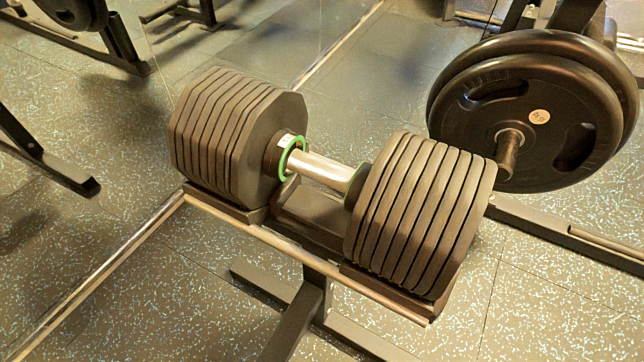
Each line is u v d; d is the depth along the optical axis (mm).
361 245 389
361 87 1714
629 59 1890
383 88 1710
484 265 1099
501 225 1197
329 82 1739
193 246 1131
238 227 523
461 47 1969
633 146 1457
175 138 459
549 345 950
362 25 2131
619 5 2314
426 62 1866
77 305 1006
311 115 1570
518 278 1073
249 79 469
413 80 1757
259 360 650
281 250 499
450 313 1000
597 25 1176
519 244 1150
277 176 483
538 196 1281
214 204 527
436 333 965
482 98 826
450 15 2126
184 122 449
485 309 1010
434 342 949
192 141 445
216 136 432
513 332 970
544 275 1081
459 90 801
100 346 936
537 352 938
